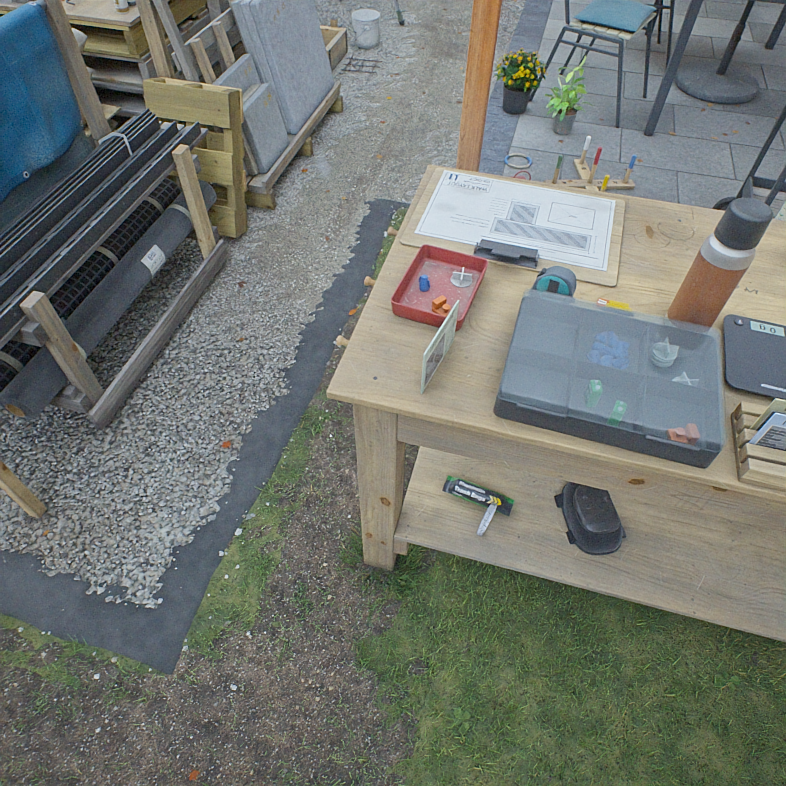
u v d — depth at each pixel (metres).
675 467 0.946
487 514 1.451
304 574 1.692
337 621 1.610
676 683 1.520
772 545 1.504
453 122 3.403
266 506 1.827
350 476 1.900
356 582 1.680
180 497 1.851
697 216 1.386
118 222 1.896
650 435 0.915
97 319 1.944
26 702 1.476
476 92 2.149
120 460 1.934
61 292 1.990
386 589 1.668
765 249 1.309
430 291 1.201
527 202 1.401
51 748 1.413
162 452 1.956
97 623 1.596
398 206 2.857
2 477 1.612
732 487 0.934
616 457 0.957
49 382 1.785
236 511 1.812
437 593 1.661
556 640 1.579
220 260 2.496
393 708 1.475
